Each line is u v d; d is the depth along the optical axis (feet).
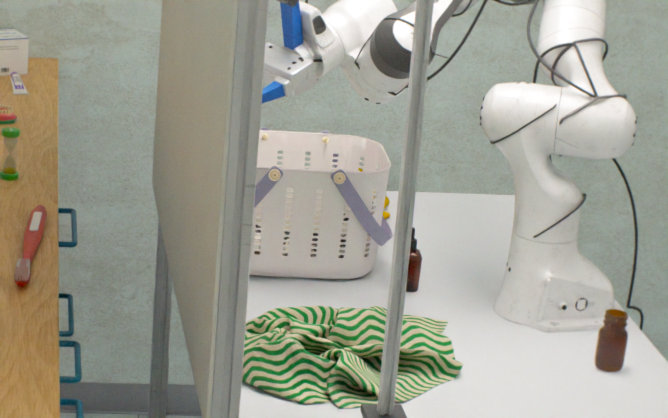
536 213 9.628
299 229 10.035
